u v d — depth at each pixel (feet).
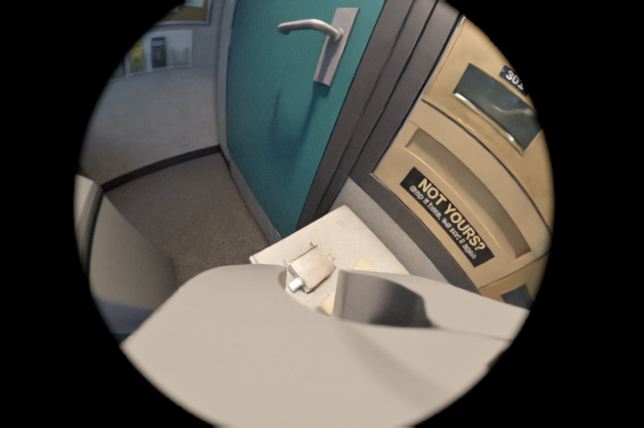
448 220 0.554
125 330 0.659
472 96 0.704
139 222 2.081
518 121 0.384
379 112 0.620
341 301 0.235
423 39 0.307
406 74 0.448
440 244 0.610
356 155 0.826
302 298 0.572
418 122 0.520
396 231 0.811
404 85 0.482
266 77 1.157
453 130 0.418
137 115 1.774
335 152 0.933
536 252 0.202
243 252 2.712
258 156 1.888
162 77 1.688
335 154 0.939
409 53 0.377
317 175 1.145
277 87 1.100
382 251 0.868
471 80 0.516
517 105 0.293
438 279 0.654
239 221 3.125
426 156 0.568
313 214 1.375
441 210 0.572
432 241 0.643
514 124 0.454
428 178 0.581
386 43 0.414
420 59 0.369
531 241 0.226
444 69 0.327
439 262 0.631
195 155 3.842
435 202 0.587
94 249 0.407
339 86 0.710
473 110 0.320
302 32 0.665
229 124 2.575
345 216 0.974
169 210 2.600
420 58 0.367
